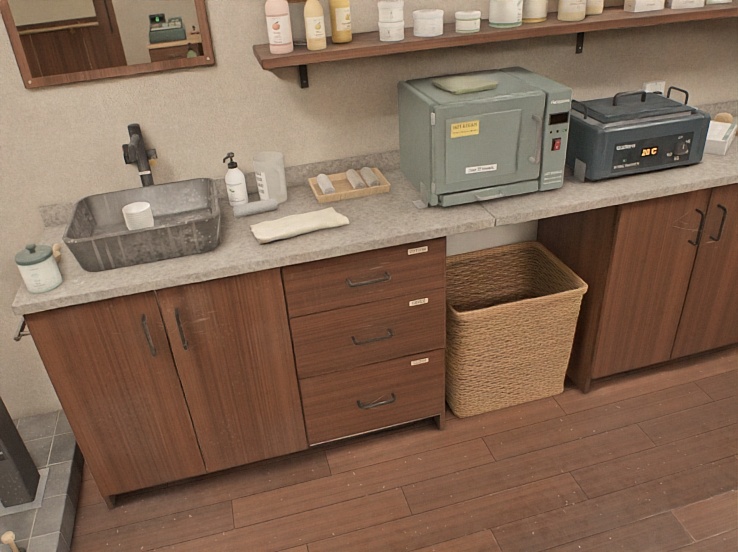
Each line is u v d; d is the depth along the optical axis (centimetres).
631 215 195.1
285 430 202.3
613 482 198.6
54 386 171.8
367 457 215.4
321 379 195.5
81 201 183.9
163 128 192.0
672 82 231.3
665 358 234.8
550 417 225.9
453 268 237.2
